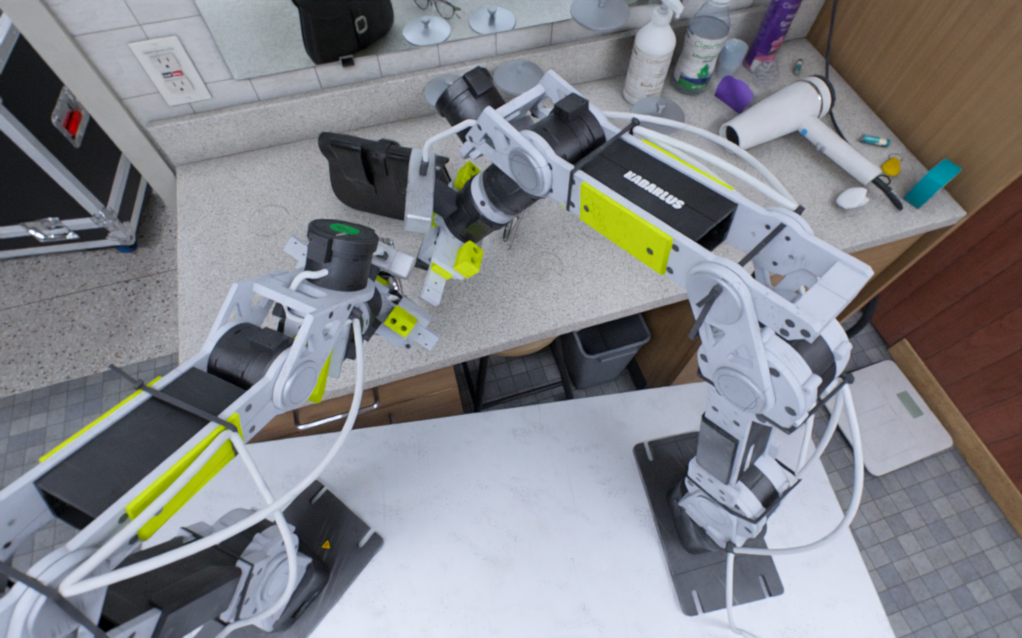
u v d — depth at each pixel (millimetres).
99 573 293
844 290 322
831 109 1013
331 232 458
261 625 551
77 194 1565
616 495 700
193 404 371
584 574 654
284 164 996
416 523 681
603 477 711
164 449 340
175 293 1853
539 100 485
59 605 266
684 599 633
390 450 725
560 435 738
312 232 448
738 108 1066
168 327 1789
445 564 658
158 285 1868
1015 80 836
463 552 665
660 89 1057
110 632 341
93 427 341
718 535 591
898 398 1665
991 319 1422
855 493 425
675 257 365
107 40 797
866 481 1567
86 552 285
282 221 931
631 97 1071
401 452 724
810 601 642
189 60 852
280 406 412
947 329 1551
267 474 708
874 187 983
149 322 1798
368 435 735
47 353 1739
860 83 1098
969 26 878
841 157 962
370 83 974
